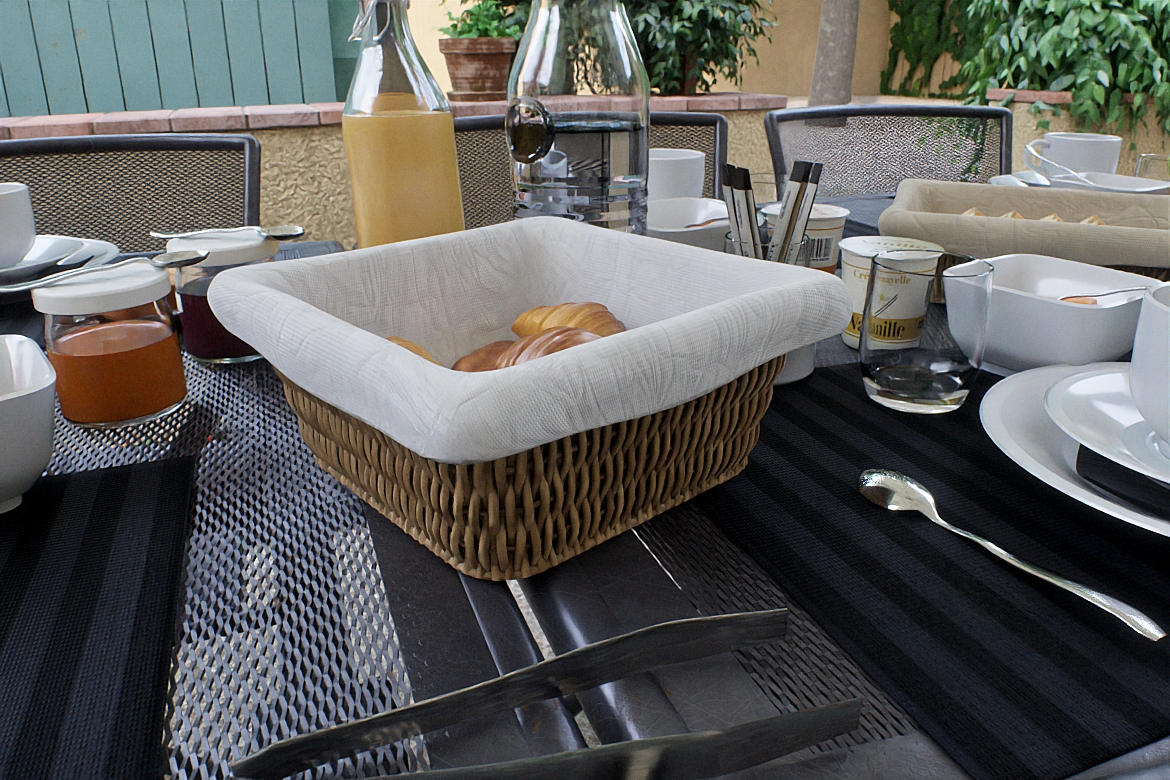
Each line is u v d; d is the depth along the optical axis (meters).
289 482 0.397
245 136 1.100
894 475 0.377
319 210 2.607
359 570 0.329
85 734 0.245
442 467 0.290
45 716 0.251
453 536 0.312
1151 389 0.359
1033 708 0.253
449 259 0.460
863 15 12.948
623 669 0.269
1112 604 0.285
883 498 0.367
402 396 0.267
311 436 0.395
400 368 0.273
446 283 0.461
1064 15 3.555
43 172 1.095
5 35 2.663
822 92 7.659
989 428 0.390
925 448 0.422
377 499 0.365
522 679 0.254
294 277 0.406
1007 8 3.629
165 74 2.874
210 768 0.860
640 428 0.326
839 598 0.307
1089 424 0.388
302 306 0.337
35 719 0.250
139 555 0.335
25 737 0.243
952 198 0.777
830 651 0.289
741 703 0.260
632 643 0.267
